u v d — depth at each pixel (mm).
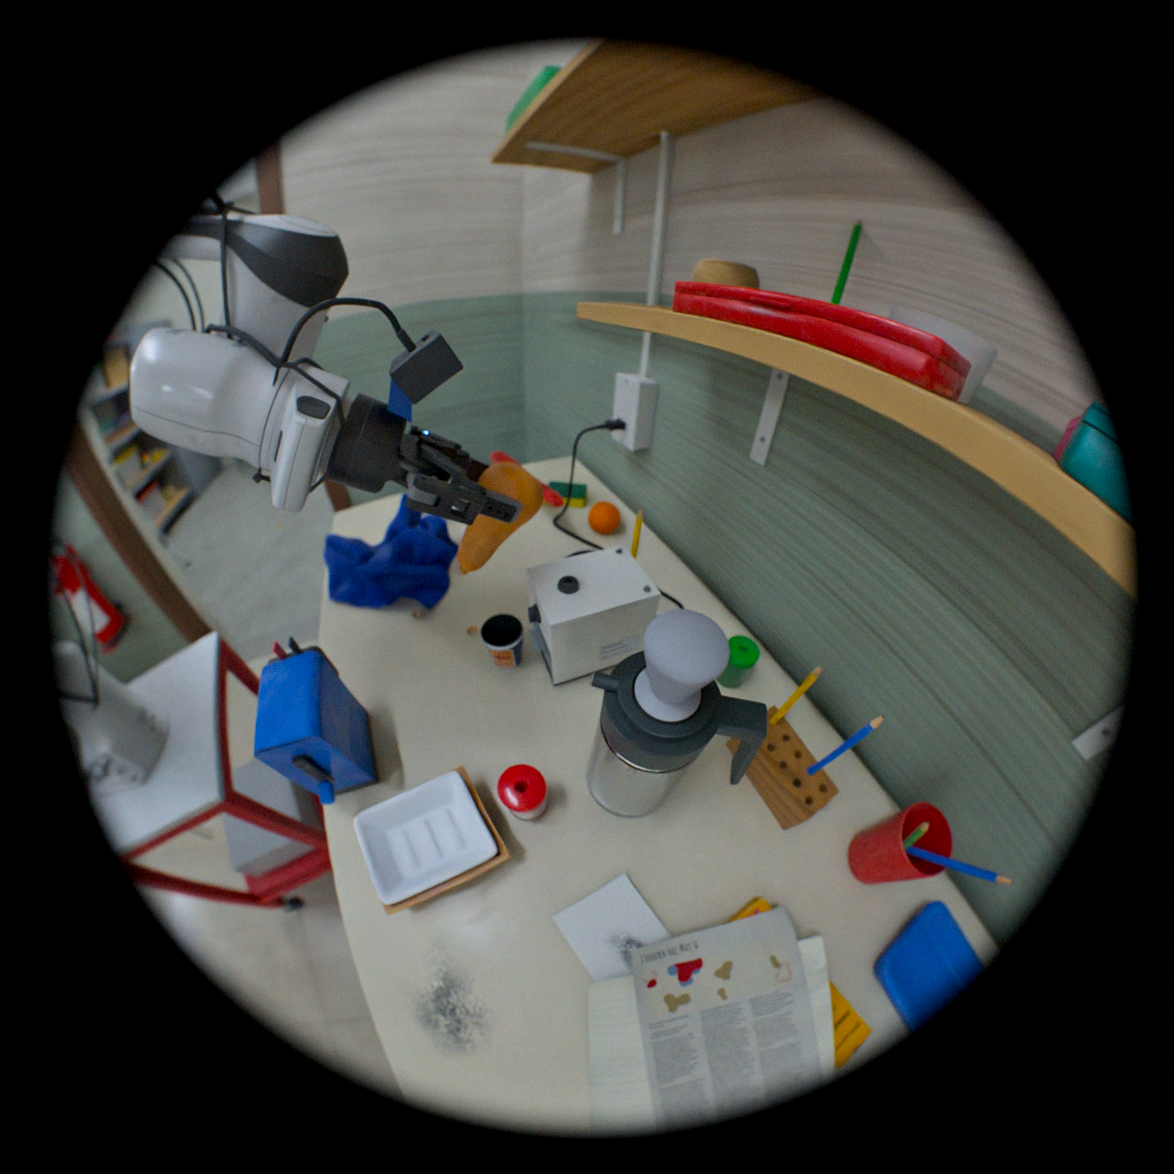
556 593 367
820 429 319
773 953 195
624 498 747
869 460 281
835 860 264
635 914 240
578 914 240
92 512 497
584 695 411
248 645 1249
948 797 247
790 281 271
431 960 198
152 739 310
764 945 202
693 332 199
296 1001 410
